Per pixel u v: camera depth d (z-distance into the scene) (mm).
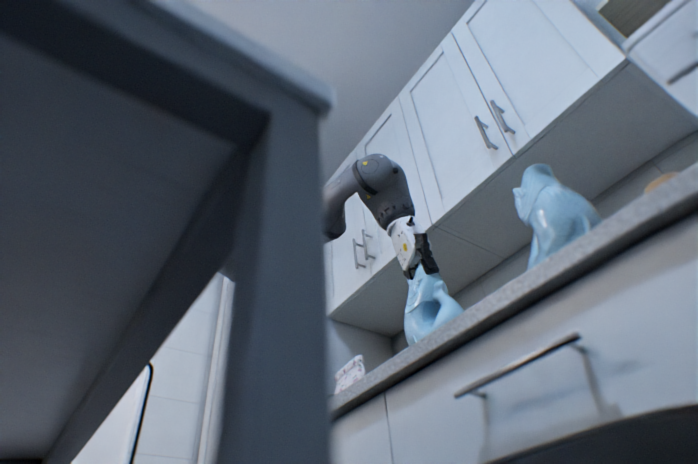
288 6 1840
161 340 592
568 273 571
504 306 629
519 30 1275
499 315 644
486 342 665
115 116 383
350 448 858
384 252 1478
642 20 1170
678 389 450
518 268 1403
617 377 495
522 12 1291
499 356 637
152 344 599
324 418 209
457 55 1497
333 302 1664
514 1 1340
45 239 496
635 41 647
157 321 555
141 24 306
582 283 567
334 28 1919
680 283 476
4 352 684
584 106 1024
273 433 190
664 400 456
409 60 2046
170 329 572
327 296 257
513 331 631
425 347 736
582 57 1036
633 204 519
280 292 238
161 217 479
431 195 1360
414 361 749
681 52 586
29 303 589
